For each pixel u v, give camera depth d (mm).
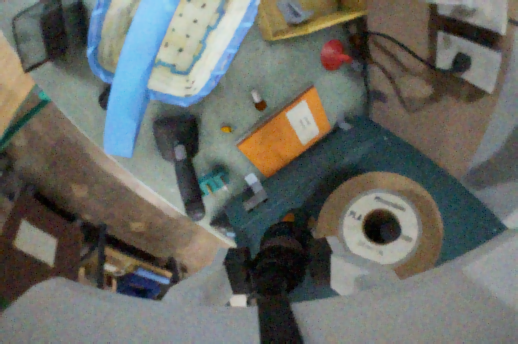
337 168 442
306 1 286
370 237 325
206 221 525
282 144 464
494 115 205
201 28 251
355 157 440
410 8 242
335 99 462
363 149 444
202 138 379
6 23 81
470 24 159
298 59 360
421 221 239
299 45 342
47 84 184
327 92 439
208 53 243
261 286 65
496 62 138
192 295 57
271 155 470
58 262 727
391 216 271
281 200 450
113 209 1251
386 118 529
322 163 467
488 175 268
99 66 155
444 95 299
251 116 397
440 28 217
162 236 1637
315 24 274
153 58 86
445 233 262
